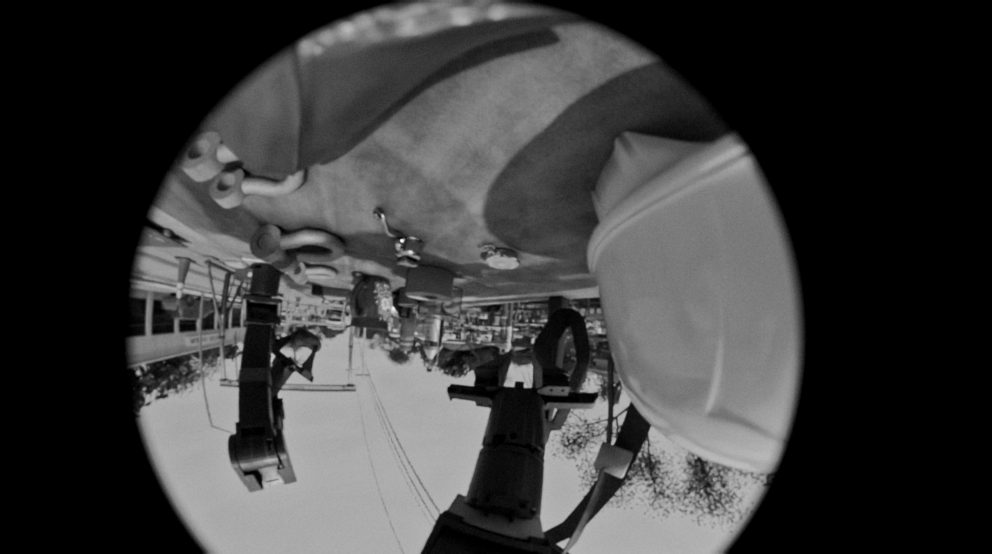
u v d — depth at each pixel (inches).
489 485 3.61
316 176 3.08
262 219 4.15
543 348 12.82
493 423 5.50
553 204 4.29
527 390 6.23
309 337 13.46
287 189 2.78
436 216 5.78
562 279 10.71
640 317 2.12
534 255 8.11
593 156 2.27
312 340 14.14
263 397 6.64
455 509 3.95
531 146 2.52
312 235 5.63
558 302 14.94
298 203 3.99
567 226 5.20
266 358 7.87
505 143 2.57
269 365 8.23
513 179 3.64
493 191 4.24
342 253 7.83
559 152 2.48
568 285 11.66
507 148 2.70
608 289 3.01
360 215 5.47
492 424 5.51
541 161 2.87
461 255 9.30
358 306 13.13
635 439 6.86
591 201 3.67
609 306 3.11
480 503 3.26
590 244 3.15
